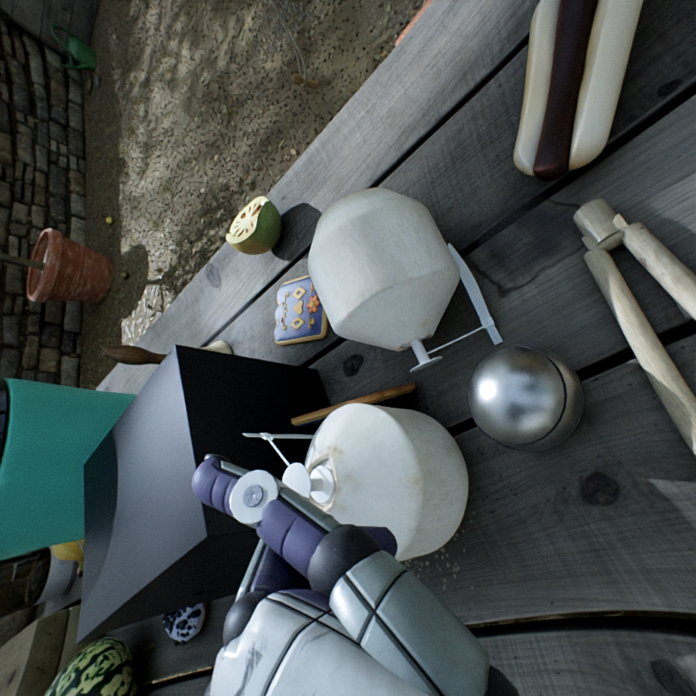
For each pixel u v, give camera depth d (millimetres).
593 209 310
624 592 282
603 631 288
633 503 284
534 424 273
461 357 386
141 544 373
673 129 308
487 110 412
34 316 3601
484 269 386
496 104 406
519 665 316
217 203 2431
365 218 329
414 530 286
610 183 327
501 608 329
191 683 578
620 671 281
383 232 326
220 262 724
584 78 320
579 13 324
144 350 589
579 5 324
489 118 409
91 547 446
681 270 274
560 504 313
